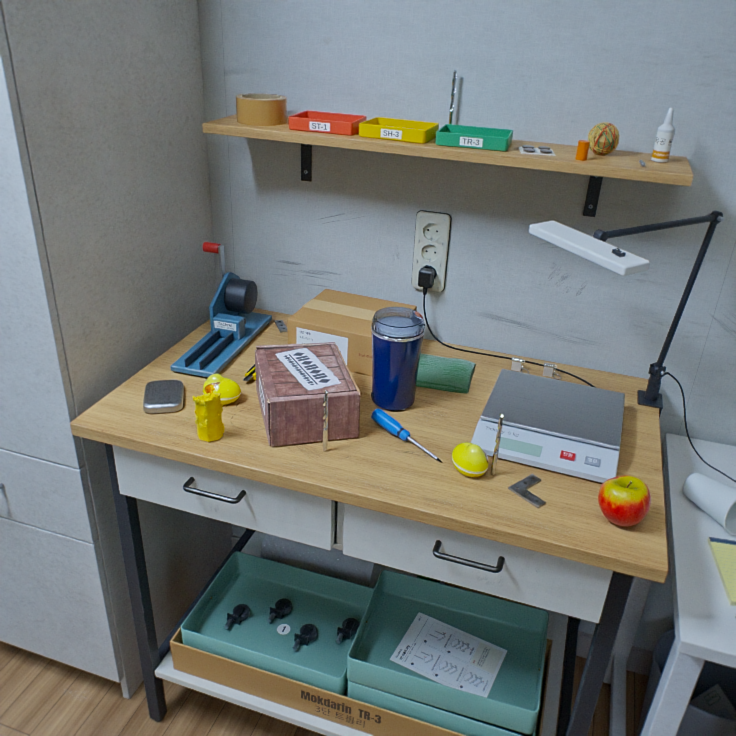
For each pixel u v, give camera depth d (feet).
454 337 5.213
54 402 4.252
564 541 3.336
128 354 4.717
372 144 4.205
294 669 4.823
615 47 4.068
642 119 4.186
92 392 4.428
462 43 4.319
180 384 4.375
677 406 4.896
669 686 3.609
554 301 4.848
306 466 3.774
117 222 4.352
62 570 4.994
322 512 3.816
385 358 4.120
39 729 5.337
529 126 4.405
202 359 4.547
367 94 4.638
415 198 4.843
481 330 5.118
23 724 5.367
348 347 4.648
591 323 4.832
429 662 4.845
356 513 3.740
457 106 4.490
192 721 5.447
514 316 4.990
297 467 3.763
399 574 5.281
